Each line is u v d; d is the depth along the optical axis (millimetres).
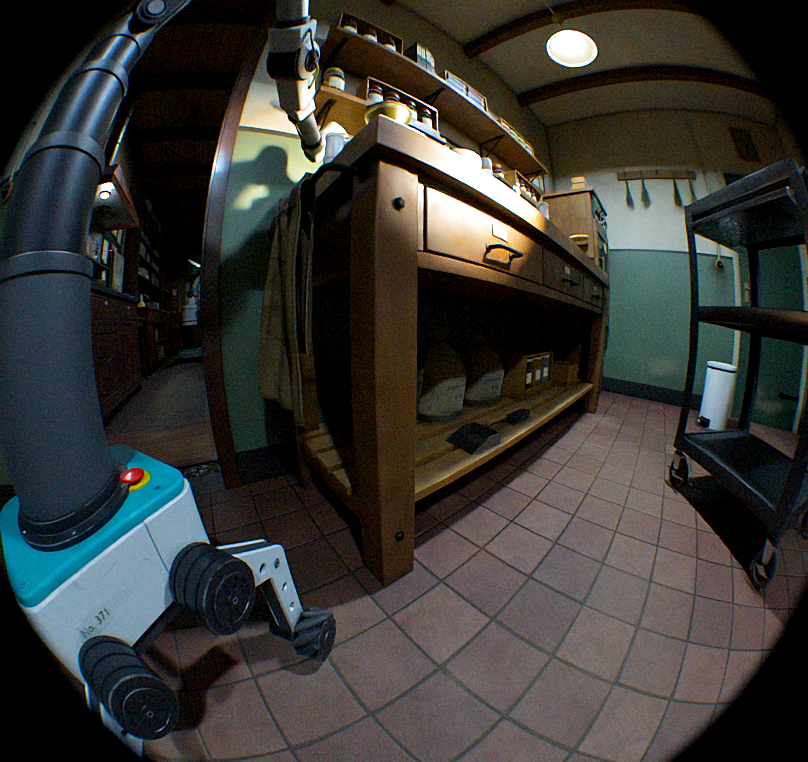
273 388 641
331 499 861
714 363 1070
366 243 426
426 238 479
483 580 541
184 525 212
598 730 116
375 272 416
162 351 3743
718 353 1281
